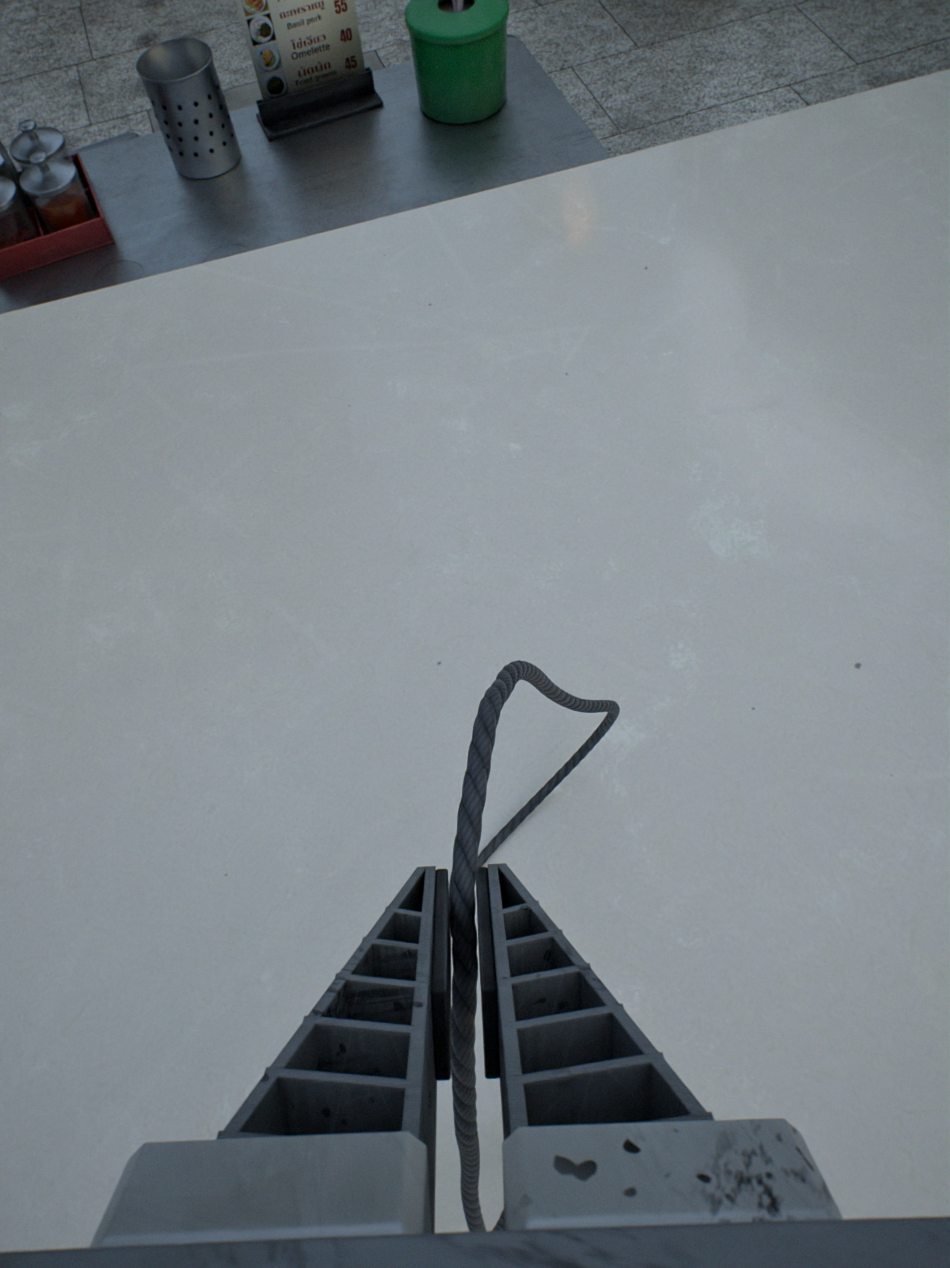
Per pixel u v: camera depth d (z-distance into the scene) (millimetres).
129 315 537
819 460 443
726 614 403
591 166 575
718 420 461
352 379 496
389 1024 98
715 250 526
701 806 360
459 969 136
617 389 477
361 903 351
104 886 363
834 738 370
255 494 460
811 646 392
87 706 405
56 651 421
